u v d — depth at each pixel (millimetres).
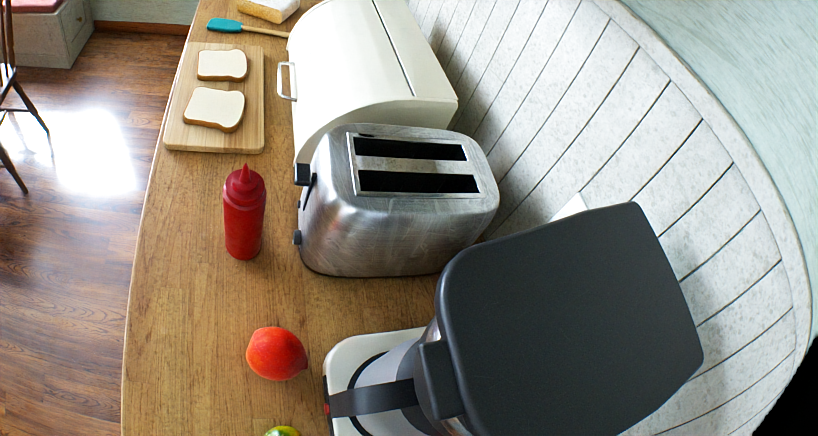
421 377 212
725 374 134
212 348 422
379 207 435
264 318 473
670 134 307
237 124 703
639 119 354
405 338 448
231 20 1000
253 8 1046
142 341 401
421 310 521
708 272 219
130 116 1839
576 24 465
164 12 2334
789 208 137
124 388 341
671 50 304
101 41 2243
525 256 229
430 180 501
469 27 755
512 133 601
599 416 134
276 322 472
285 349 386
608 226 260
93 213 1385
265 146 716
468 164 514
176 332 425
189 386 372
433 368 169
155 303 448
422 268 538
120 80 2017
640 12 361
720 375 140
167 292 466
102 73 2026
